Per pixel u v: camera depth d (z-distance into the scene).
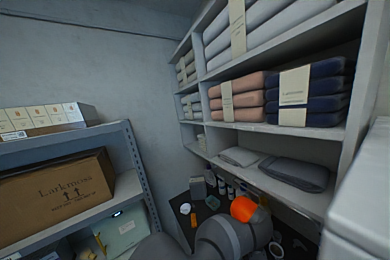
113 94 0.880
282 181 0.501
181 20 1.065
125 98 0.923
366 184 0.140
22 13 0.615
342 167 0.289
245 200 0.513
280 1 0.325
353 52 0.406
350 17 0.254
